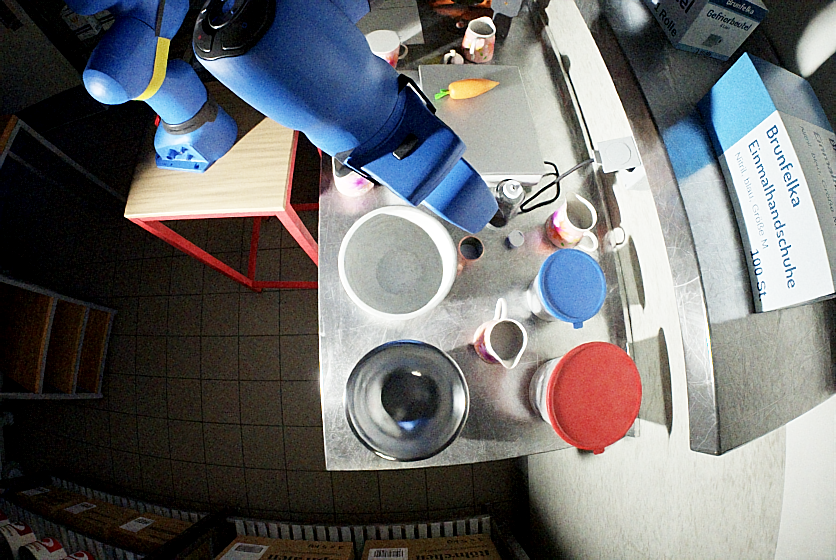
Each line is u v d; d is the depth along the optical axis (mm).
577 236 699
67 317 1313
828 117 215
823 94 214
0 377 1290
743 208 232
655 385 585
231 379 1522
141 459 1391
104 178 1788
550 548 1009
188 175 754
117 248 1672
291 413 1493
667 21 289
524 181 757
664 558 461
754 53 289
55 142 1876
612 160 552
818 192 162
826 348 211
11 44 1103
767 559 244
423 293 712
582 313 603
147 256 1664
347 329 708
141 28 422
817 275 158
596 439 509
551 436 657
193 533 1029
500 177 738
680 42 283
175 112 599
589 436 511
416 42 907
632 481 622
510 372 691
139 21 418
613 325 716
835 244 152
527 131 748
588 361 543
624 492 644
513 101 769
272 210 746
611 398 527
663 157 258
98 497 1178
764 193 206
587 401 526
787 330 216
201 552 1101
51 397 1106
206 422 1464
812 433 240
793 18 219
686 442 478
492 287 735
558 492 1001
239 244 1689
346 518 1373
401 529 1365
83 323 1332
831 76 196
